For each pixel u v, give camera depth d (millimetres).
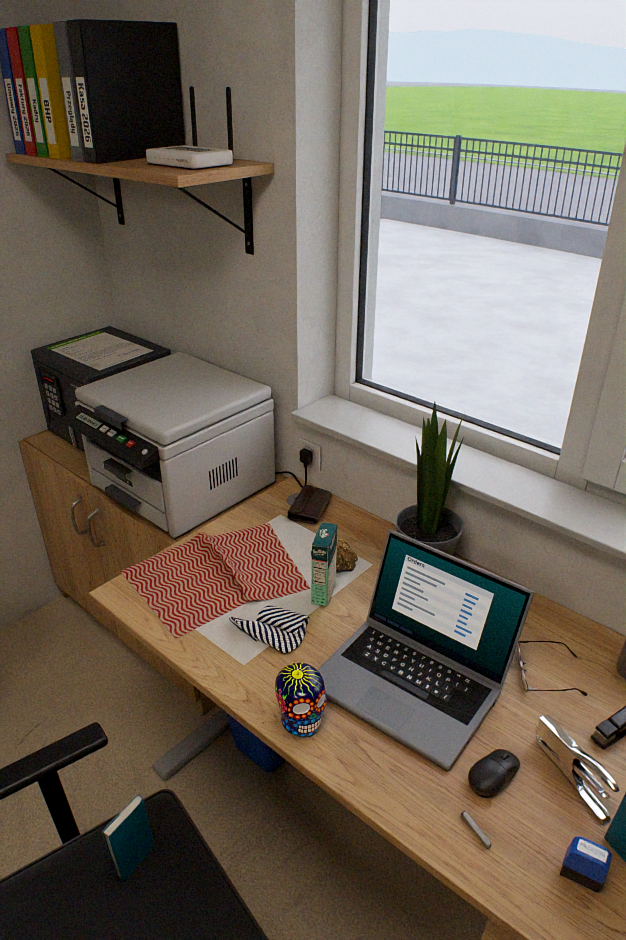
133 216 2082
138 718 2160
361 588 1614
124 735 2102
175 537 1794
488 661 1339
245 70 1566
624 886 1012
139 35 1575
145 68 1619
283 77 1503
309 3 1433
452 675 1365
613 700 1328
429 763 1207
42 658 2370
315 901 1677
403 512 1646
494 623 1322
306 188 1635
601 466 1517
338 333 1921
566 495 1547
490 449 1729
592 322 1421
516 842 1078
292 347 1838
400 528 1624
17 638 2450
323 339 1899
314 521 1839
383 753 1225
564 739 1169
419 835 1090
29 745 2060
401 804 1138
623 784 1166
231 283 1900
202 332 2079
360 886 1711
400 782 1174
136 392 1833
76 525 2099
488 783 1136
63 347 2184
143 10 1704
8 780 1237
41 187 2018
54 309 2200
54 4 1842
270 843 1810
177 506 1755
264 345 1911
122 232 2154
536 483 1591
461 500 1653
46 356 2120
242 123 1638
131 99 1622
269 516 1865
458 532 1611
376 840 1819
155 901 1248
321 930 1616
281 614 1505
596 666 1405
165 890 1266
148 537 1868
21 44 1635
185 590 1599
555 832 1092
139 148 1689
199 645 1451
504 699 1332
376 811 1127
